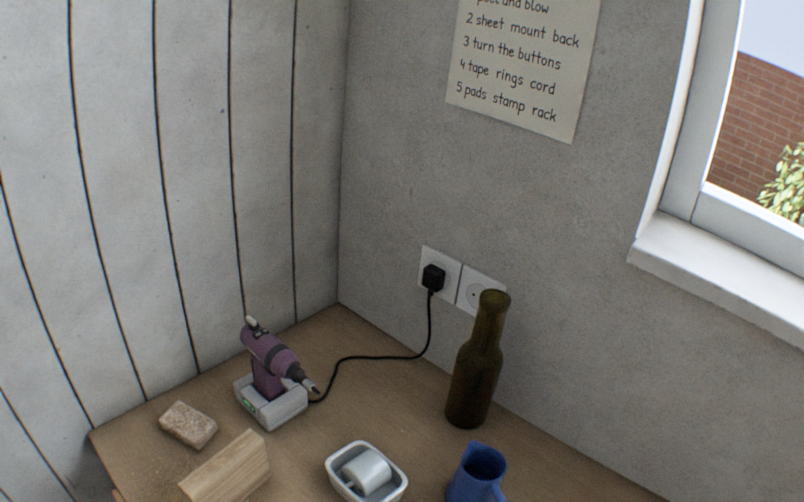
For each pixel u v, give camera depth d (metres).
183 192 0.658
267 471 0.638
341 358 0.894
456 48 0.645
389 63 0.740
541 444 0.748
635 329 0.604
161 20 0.512
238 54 0.630
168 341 0.735
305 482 0.650
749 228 0.560
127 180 0.575
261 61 0.666
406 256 0.867
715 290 0.482
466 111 0.678
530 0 0.542
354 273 0.989
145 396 0.738
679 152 0.605
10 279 0.471
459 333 0.842
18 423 0.527
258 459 0.607
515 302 0.736
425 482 0.672
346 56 0.790
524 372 0.769
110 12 0.451
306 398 0.765
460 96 0.670
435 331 0.883
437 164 0.749
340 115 0.842
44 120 0.443
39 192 0.473
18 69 0.386
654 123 0.499
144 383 0.720
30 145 0.440
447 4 0.629
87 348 0.607
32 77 0.406
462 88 0.663
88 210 0.544
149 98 0.552
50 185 0.483
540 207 0.651
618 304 0.612
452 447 0.736
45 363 0.550
